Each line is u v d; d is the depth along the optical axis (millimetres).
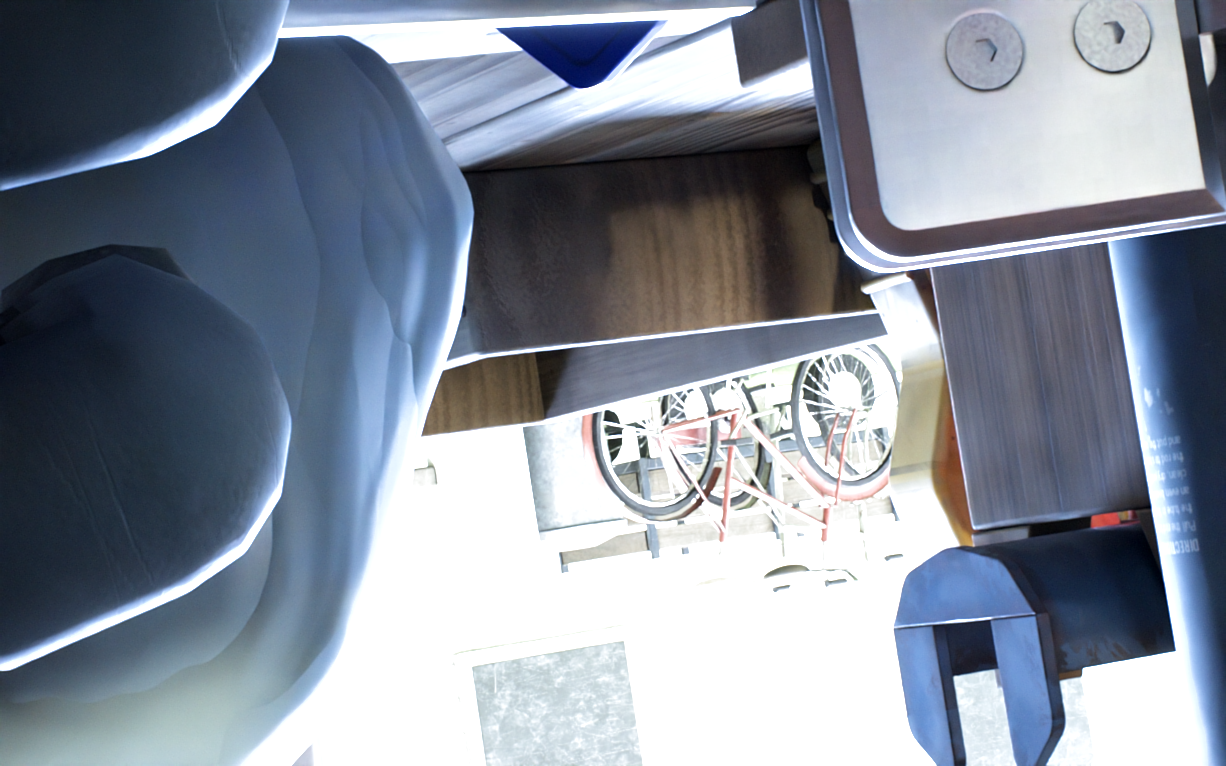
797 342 1208
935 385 973
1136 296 587
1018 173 408
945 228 407
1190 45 413
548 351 1380
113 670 536
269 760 584
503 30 521
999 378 731
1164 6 412
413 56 731
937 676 702
